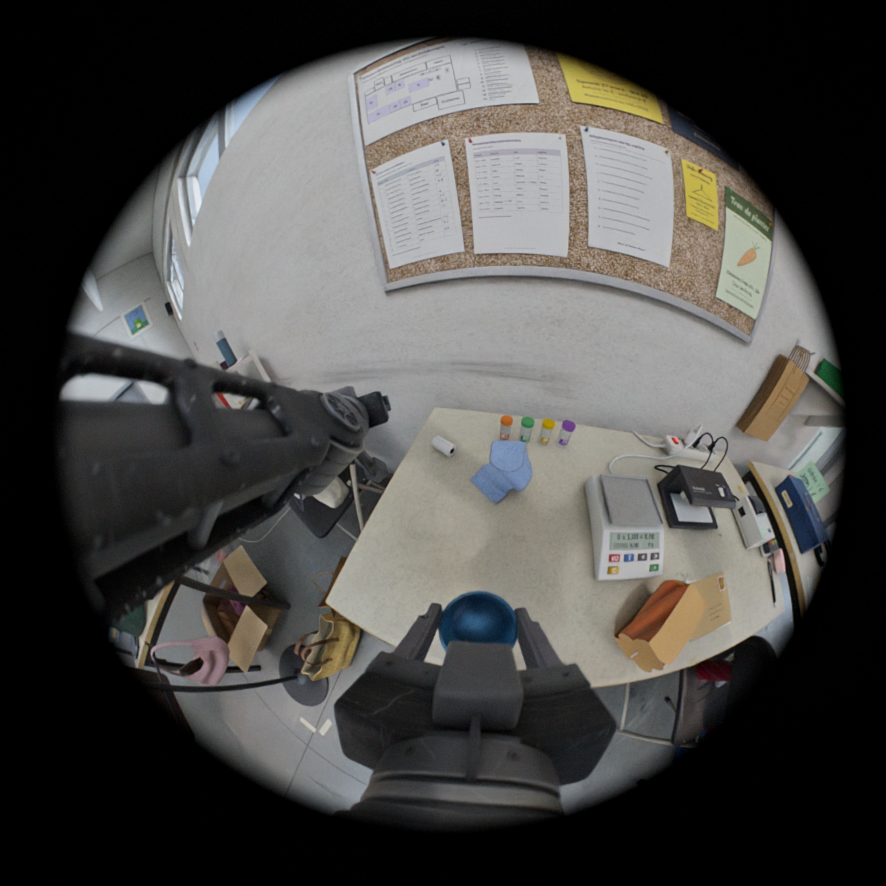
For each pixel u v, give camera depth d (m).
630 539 0.204
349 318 0.523
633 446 0.385
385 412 0.249
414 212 0.255
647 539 0.192
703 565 0.124
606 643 0.125
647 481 0.253
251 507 0.063
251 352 0.695
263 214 0.224
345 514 1.116
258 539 0.936
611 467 0.355
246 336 0.729
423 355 0.558
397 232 0.297
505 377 0.526
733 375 0.171
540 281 0.317
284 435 0.071
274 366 0.849
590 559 0.232
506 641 0.110
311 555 0.891
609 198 0.118
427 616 0.118
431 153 0.137
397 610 0.218
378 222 0.282
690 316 0.187
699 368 0.241
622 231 0.156
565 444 0.413
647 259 0.167
